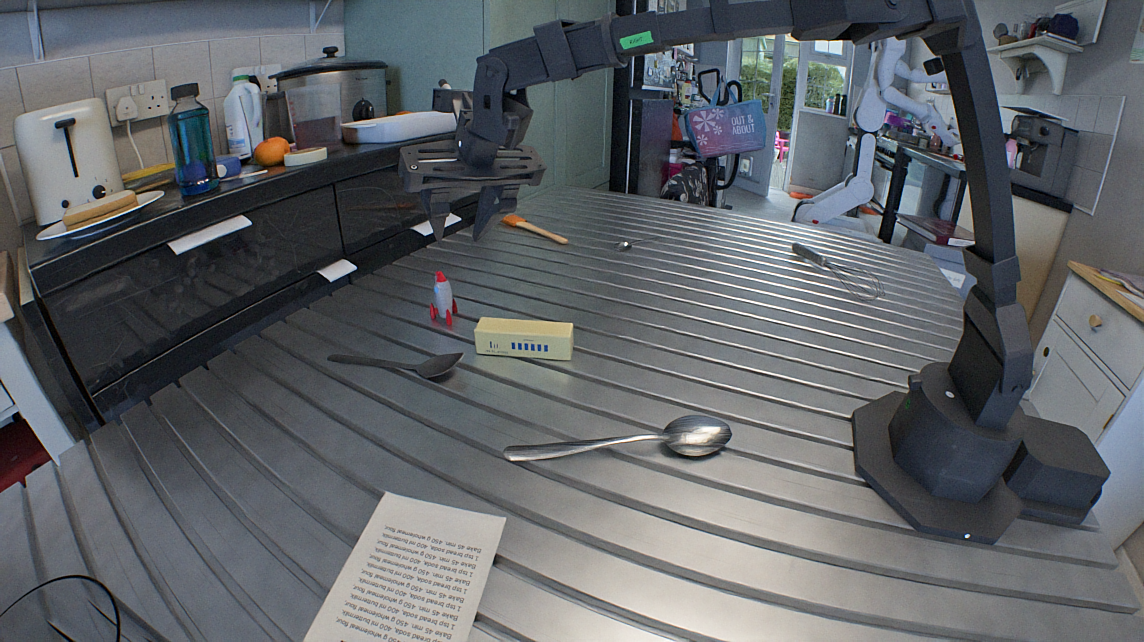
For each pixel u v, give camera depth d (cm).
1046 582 20.5
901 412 36.1
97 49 53.8
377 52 112.9
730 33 26.7
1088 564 20.8
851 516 30.9
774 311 63.3
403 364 49.4
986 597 21.2
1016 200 128.2
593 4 143.4
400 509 31.9
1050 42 106.4
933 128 185.8
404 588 25.8
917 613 21.9
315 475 34.0
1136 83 73.3
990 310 26.2
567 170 155.0
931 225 130.5
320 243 70.7
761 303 65.6
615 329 58.0
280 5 91.9
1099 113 93.7
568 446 38.2
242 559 25.2
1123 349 58.5
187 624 20.2
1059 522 25.2
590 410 44.7
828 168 446.7
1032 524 25.6
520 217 101.9
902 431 34.5
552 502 33.7
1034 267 133.0
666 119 218.8
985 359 28.3
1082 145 106.0
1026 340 23.6
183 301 48.8
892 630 21.3
